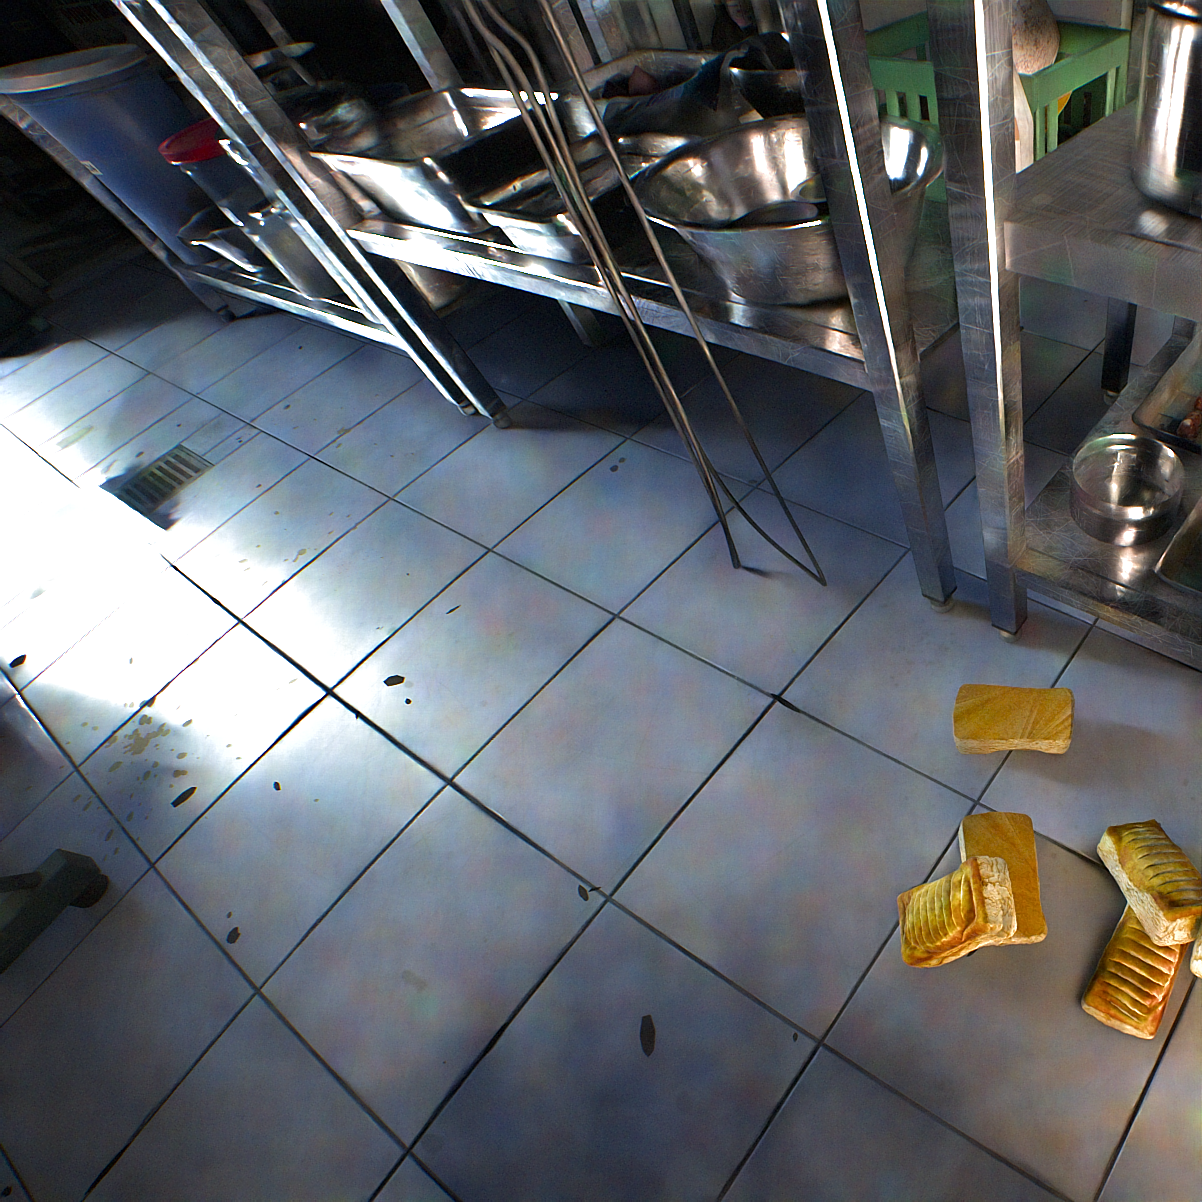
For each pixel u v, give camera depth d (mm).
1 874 712
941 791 765
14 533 1040
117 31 2397
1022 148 586
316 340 1303
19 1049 614
